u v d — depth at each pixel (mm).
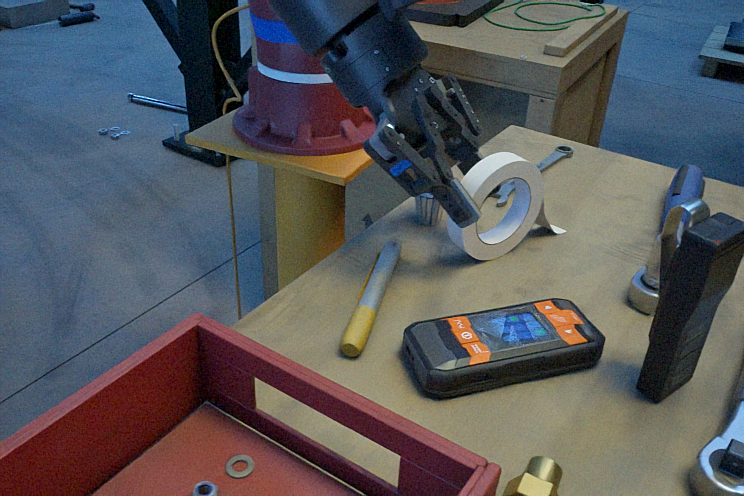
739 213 696
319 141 882
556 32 1269
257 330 508
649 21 4775
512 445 425
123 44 3791
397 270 583
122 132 2768
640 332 525
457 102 586
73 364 1623
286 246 1014
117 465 383
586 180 745
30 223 2153
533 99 1133
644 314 545
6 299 1821
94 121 2860
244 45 3859
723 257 403
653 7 5163
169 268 1976
